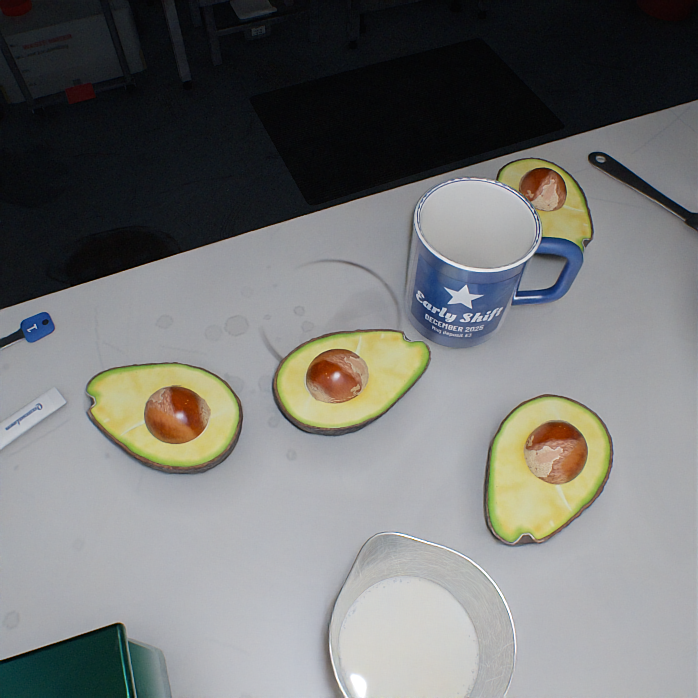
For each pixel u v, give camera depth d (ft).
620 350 1.457
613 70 6.868
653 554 1.208
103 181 5.857
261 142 6.157
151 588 1.168
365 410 1.240
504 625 0.862
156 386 1.264
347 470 1.296
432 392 1.395
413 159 6.029
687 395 1.395
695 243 1.638
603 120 6.400
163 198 5.742
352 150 6.089
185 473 1.289
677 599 1.163
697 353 1.455
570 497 1.149
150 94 6.555
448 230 1.436
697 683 1.086
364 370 1.253
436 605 1.026
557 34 7.226
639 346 1.464
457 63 6.868
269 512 1.248
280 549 1.210
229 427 1.218
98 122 6.312
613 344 1.466
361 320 1.496
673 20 7.424
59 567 1.185
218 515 1.244
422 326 1.428
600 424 1.228
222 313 1.503
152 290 1.538
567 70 6.851
